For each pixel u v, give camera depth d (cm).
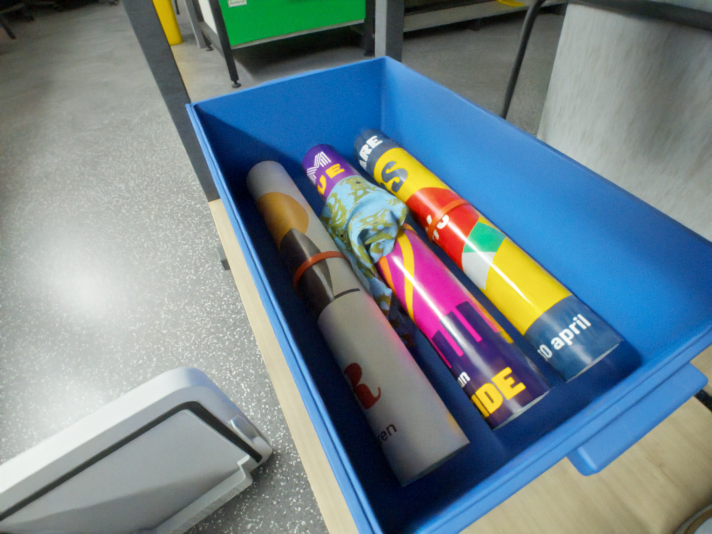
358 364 34.2
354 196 50.4
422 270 40.6
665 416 18.5
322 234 46.3
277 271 51.8
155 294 80.1
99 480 31.6
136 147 128.5
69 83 185.0
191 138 56.8
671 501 31.2
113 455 30.5
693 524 28.4
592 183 33.4
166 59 47.5
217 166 37.7
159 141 130.3
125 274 85.0
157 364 68.2
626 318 35.3
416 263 41.4
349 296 38.7
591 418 18.5
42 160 127.5
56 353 70.9
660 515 30.5
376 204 47.9
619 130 57.7
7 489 24.8
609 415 18.5
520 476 17.0
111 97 165.3
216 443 41.3
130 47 224.2
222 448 43.1
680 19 41.2
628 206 30.9
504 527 31.0
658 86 48.8
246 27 145.5
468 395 34.8
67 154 129.1
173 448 36.0
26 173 121.9
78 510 32.6
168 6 203.2
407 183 53.4
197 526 49.9
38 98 173.2
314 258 42.5
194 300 78.3
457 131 48.8
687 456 33.5
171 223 96.9
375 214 45.6
